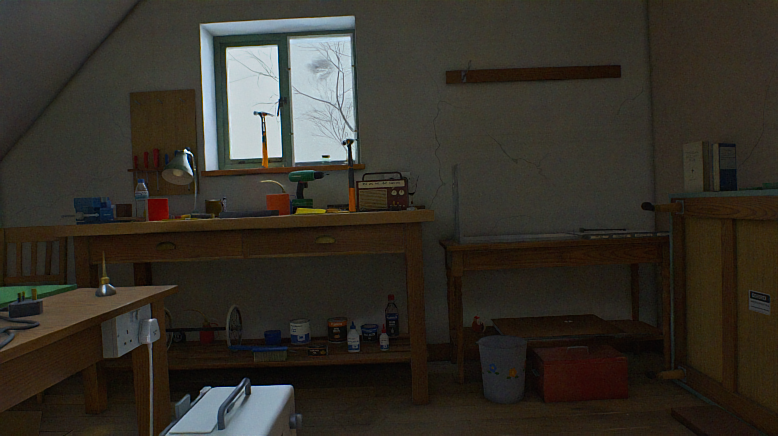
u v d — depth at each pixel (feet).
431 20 9.242
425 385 7.345
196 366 7.592
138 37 9.274
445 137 9.301
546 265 8.031
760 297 5.774
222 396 3.617
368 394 7.860
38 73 8.521
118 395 8.148
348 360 7.578
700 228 7.036
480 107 9.282
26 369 2.562
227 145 10.089
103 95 9.307
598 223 9.332
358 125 9.988
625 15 9.221
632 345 9.357
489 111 9.284
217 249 7.323
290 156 10.011
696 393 7.118
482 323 8.801
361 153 9.316
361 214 7.150
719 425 5.940
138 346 3.870
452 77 9.201
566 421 6.569
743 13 6.645
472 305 9.385
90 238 7.341
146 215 7.439
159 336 3.676
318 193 9.340
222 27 9.498
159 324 3.958
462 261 8.021
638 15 9.220
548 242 7.904
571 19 9.229
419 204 9.337
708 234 6.854
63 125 9.327
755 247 5.924
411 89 9.279
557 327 8.485
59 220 9.377
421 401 7.352
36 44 8.018
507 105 9.279
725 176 6.662
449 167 9.316
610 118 9.276
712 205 6.617
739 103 6.842
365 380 8.510
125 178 9.349
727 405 6.414
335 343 8.513
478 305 9.385
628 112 9.272
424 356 7.333
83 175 9.351
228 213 7.403
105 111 9.316
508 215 9.336
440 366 9.082
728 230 6.324
